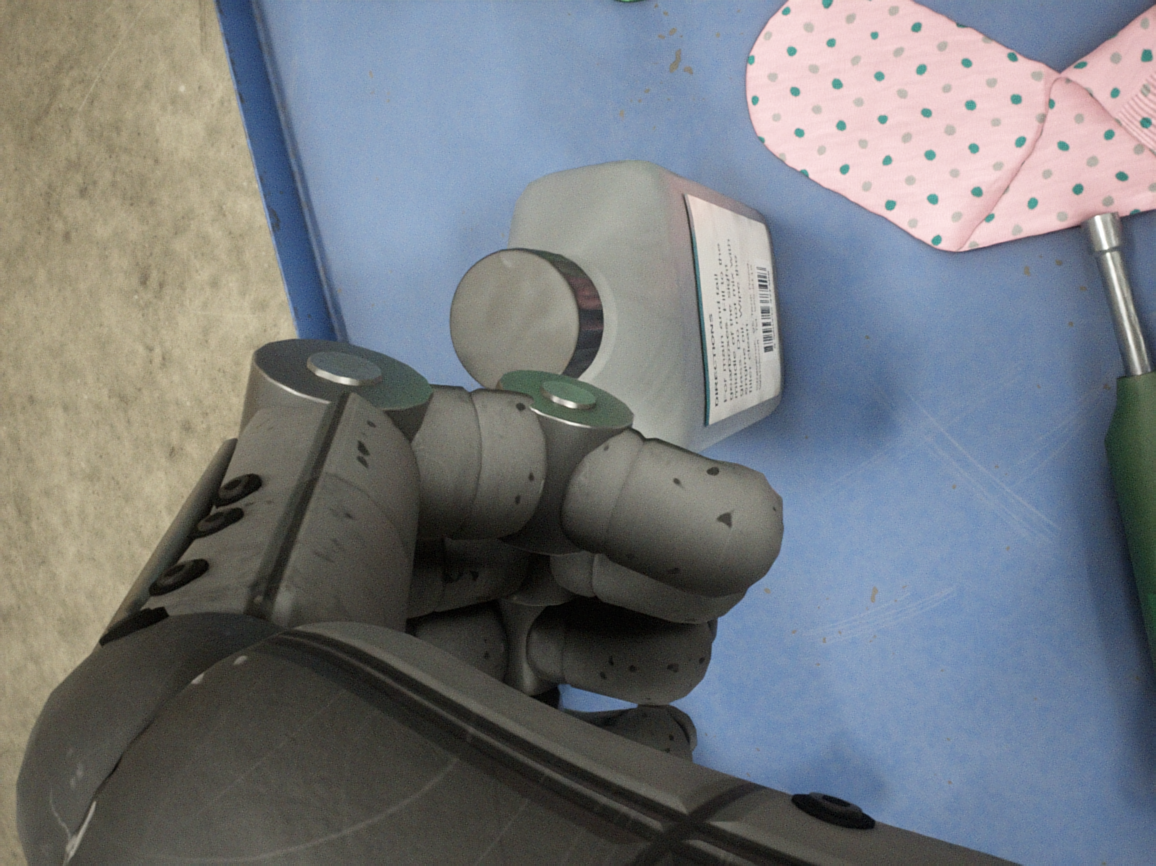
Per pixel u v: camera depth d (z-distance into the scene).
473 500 0.086
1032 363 0.402
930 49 0.399
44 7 1.810
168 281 1.747
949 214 0.406
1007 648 0.421
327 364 0.081
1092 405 0.394
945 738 0.437
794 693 0.465
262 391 0.076
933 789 0.443
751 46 0.433
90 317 1.850
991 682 0.426
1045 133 0.381
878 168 0.414
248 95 0.524
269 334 1.661
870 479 0.437
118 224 1.786
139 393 1.816
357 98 0.524
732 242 0.360
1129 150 0.371
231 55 0.518
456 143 0.502
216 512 0.059
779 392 0.438
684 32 0.445
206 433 1.754
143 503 1.851
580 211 0.282
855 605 0.448
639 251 0.280
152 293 1.769
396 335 0.533
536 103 0.481
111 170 1.777
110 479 1.884
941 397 0.420
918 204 0.411
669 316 0.287
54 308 1.893
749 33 0.433
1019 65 0.386
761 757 0.477
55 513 1.974
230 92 1.633
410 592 0.103
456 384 0.521
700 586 0.091
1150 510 0.355
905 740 0.445
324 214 0.543
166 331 1.765
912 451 0.428
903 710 0.444
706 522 0.088
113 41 1.738
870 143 0.414
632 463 0.091
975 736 0.432
